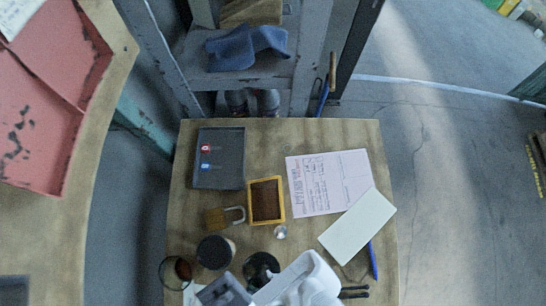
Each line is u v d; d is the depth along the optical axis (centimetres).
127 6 27.0
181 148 51.9
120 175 46.7
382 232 43.9
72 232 18.7
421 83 160.9
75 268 17.8
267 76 48.5
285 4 56.6
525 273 89.5
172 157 55.4
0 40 7.3
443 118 147.6
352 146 52.5
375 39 182.3
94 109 24.1
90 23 17.6
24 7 8.6
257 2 48.9
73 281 16.8
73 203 19.7
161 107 69.0
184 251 42.0
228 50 49.6
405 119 146.1
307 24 33.6
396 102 152.1
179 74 45.0
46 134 14.7
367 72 163.6
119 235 43.5
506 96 163.5
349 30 93.8
